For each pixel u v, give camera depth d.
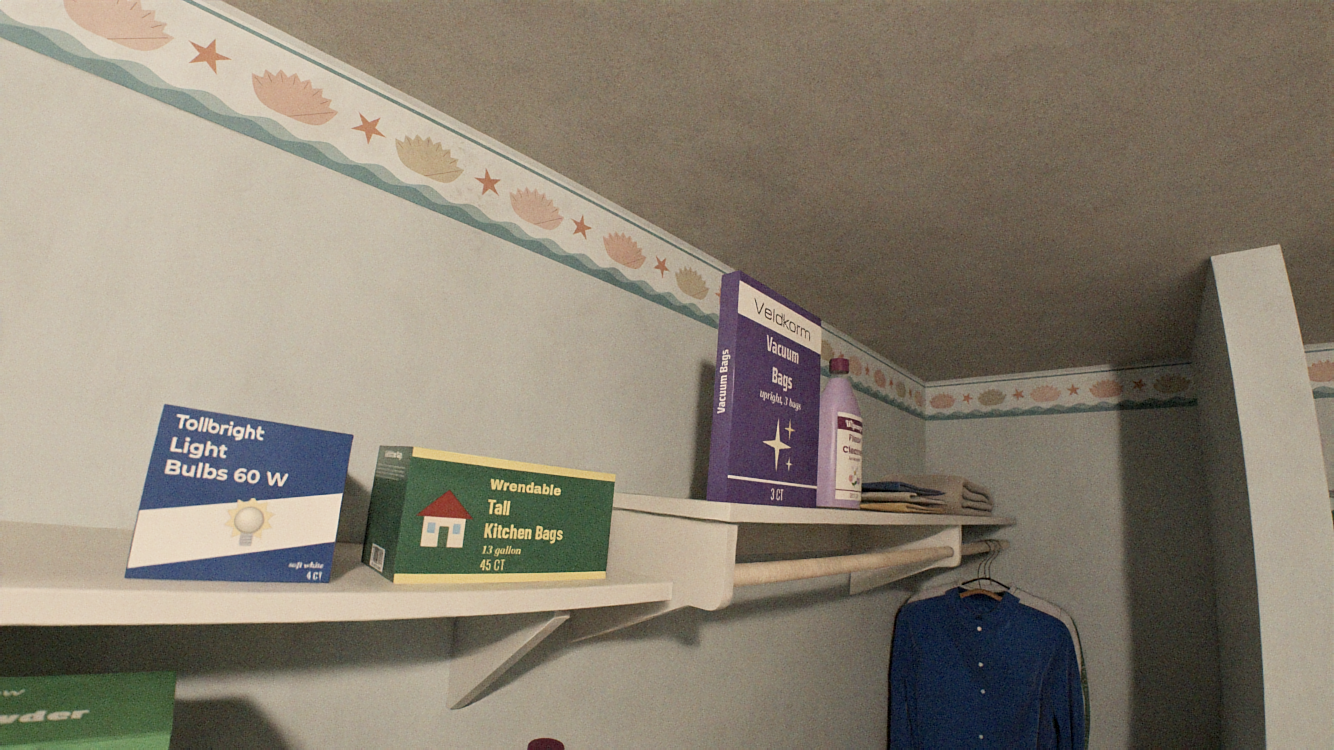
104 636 0.395
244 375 0.502
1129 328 1.191
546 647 0.716
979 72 0.536
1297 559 0.662
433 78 0.624
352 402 0.578
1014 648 1.228
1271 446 0.714
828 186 0.791
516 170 0.766
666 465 0.921
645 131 0.707
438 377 0.655
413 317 0.639
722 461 0.624
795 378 0.745
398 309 0.627
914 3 0.467
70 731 0.231
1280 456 0.703
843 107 0.622
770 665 1.074
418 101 0.665
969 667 1.317
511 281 0.744
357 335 0.589
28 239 0.385
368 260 0.606
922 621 1.420
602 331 0.853
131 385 0.433
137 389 0.436
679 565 0.607
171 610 0.269
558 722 0.712
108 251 0.427
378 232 0.617
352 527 0.562
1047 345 1.379
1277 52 0.436
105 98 0.429
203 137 0.489
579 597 0.476
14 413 0.370
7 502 0.361
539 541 0.490
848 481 0.826
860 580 1.293
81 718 0.245
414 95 0.656
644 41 0.553
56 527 0.370
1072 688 1.119
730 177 0.796
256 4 0.510
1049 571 1.475
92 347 0.414
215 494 0.316
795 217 0.891
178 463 0.303
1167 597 1.251
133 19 0.445
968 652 1.319
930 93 0.578
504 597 0.424
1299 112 0.498
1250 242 0.762
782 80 0.590
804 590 1.191
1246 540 0.757
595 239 0.861
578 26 0.538
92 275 0.417
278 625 0.495
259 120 0.528
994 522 1.362
